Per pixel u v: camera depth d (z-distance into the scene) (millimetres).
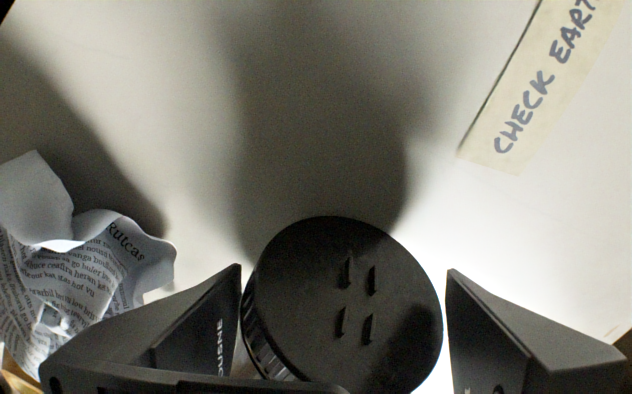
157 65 131
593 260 178
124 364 81
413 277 165
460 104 133
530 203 158
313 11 116
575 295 197
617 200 152
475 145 142
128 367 80
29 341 144
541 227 166
